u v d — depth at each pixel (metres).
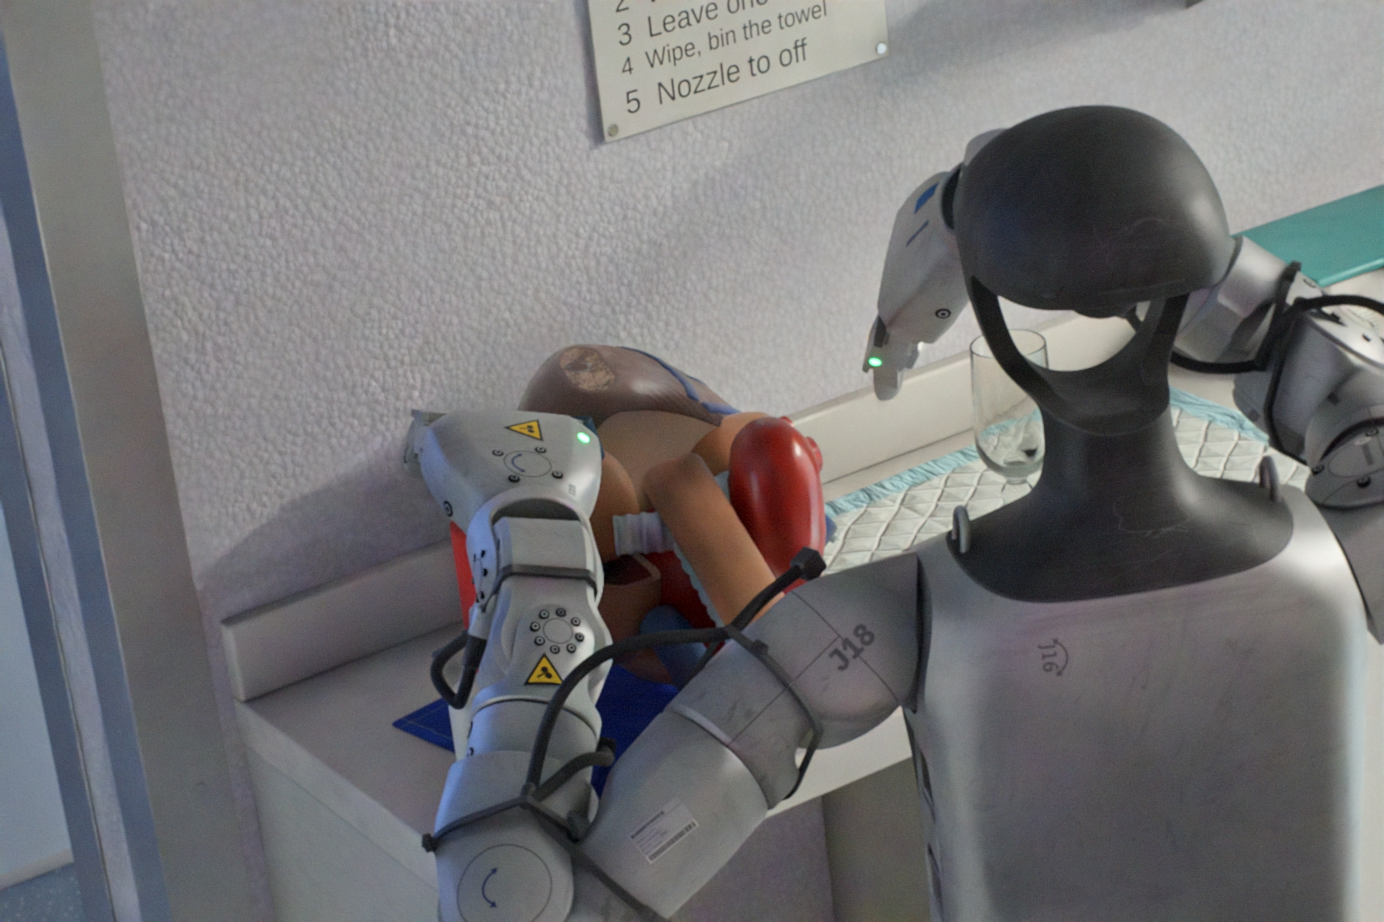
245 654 2.036
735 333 2.188
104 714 2.066
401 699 2.029
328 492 2.055
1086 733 1.569
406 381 2.063
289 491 2.040
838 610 1.570
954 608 1.568
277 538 2.045
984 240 1.530
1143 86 2.317
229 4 1.930
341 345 2.032
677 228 2.140
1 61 1.874
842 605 1.571
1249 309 1.786
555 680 1.596
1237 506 1.585
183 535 2.007
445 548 2.095
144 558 1.997
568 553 1.638
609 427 1.960
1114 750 1.574
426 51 2.008
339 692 2.046
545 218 2.085
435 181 2.036
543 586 1.631
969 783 1.581
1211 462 2.206
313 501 2.051
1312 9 2.381
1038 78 2.265
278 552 2.048
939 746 1.582
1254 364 1.796
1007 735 1.567
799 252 2.197
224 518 2.021
